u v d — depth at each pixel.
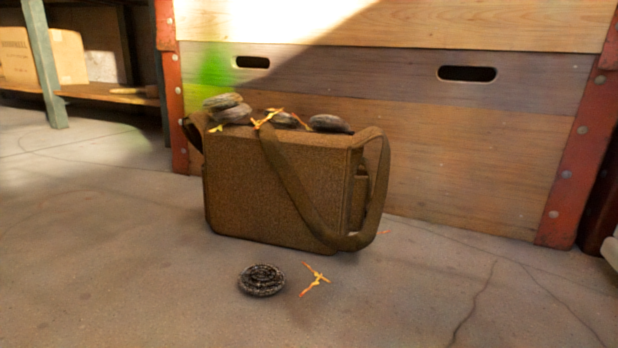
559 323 0.549
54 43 1.840
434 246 0.766
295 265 0.670
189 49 0.980
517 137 0.740
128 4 1.850
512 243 0.795
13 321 0.500
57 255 0.665
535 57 0.682
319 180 0.650
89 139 1.540
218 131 0.683
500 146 0.759
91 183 1.033
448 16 0.712
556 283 0.653
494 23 0.686
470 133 0.773
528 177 0.758
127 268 0.636
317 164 0.639
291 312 0.545
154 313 0.529
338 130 0.657
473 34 0.706
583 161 0.706
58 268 0.626
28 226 0.768
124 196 0.951
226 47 0.933
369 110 0.843
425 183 0.850
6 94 2.584
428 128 0.804
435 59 0.750
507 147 0.754
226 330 0.503
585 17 0.631
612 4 0.611
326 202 0.661
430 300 0.588
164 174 1.140
